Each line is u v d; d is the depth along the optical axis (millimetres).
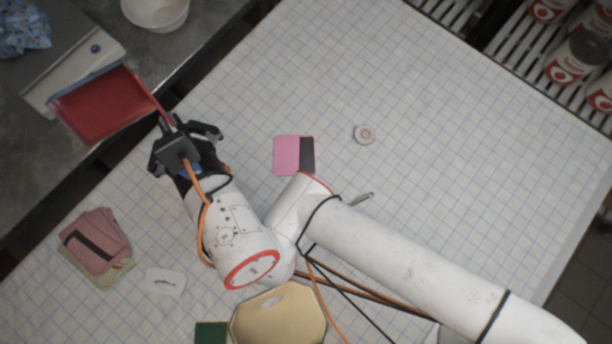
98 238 909
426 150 1033
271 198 986
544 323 372
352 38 1125
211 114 1048
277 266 510
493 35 1353
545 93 1406
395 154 1028
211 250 439
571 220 988
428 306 429
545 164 1030
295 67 1094
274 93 1070
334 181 1003
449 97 1079
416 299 437
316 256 948
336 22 1140
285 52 1107
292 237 533
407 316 914
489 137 1048
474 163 1026
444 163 1024
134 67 1081
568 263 1840
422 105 1070
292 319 905
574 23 1443
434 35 1135
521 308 388
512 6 1211
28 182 982
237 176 1000
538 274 948
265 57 1101
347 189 998
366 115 1057
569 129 1060
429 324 910
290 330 898
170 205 975
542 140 1049
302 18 1141
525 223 983
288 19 1139
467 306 402
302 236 524
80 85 591
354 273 939
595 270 1833
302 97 1068
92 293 911
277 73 1087
